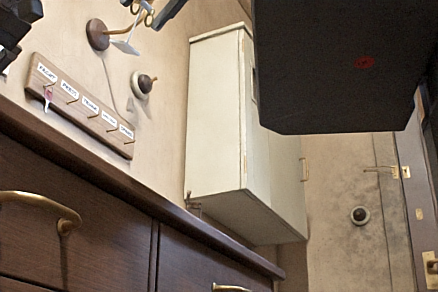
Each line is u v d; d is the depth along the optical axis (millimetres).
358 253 2147
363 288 2076
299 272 2233
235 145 1618
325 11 617
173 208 724
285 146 1994
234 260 937
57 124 1156
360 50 685
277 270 1061
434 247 2013
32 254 495
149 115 1538
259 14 624
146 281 664
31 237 499
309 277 2203
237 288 829
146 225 691
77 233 562
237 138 1625
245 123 1638
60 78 1170
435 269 1972
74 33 1277
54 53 1192
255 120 1732
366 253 2131
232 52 1787
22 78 1080
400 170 2216
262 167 1702
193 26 1968
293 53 694
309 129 887
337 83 758
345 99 797
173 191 1579
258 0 602
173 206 725
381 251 2105
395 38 659
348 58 701
